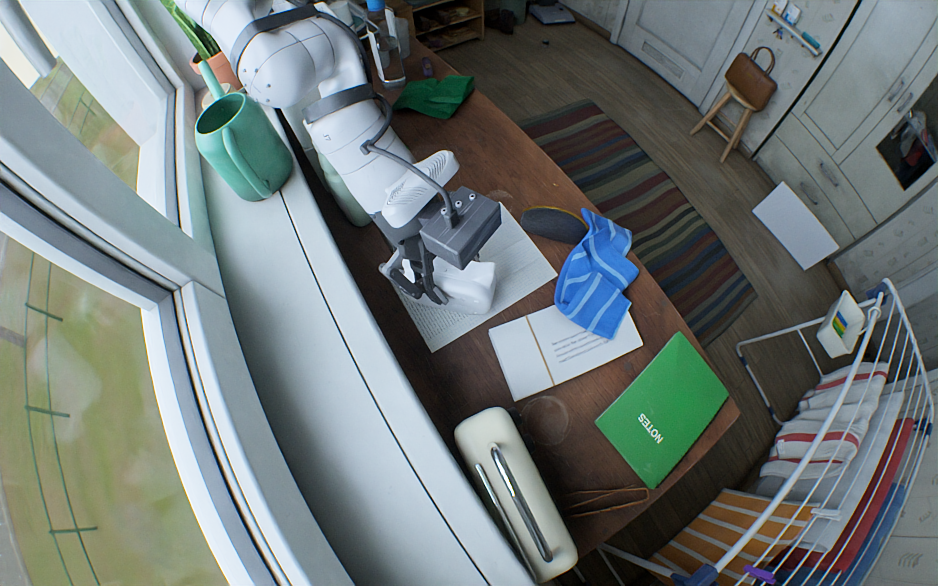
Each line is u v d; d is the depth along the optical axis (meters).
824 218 1.285
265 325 0.386
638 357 0.495
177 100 0.514
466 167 0.645
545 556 0.275
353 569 0.281
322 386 0.356
